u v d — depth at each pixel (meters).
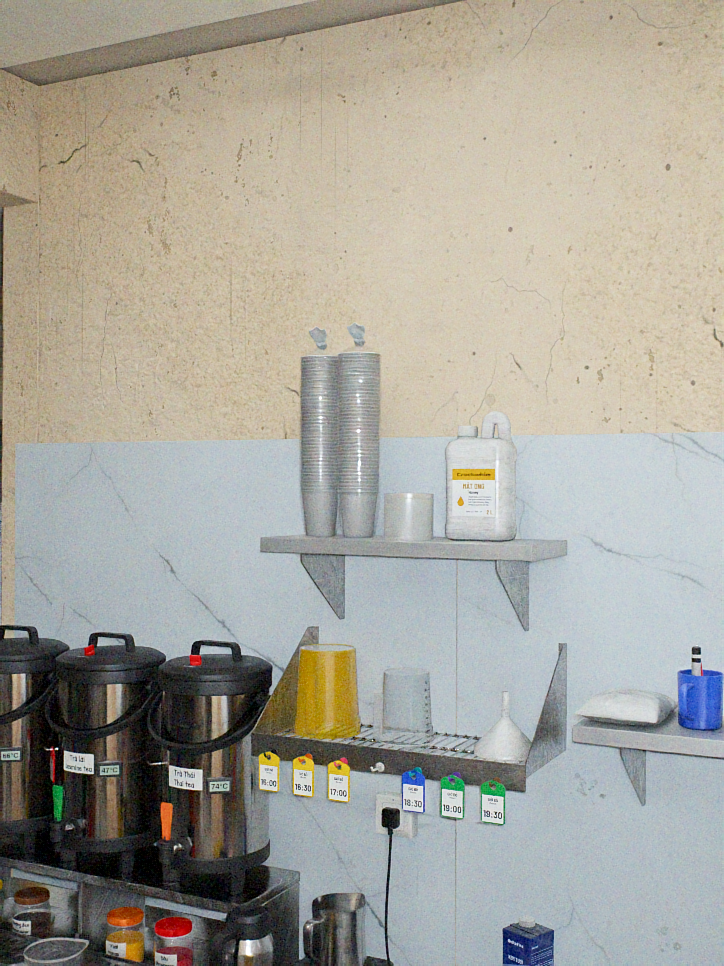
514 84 2.317
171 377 2.699
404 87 2.428
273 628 2.566
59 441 2.853
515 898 2.307
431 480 2.392
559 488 2.268
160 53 2.664
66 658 2.514
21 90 2.827
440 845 2.381
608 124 2.229
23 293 2.908
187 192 2.680
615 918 2.215
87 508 2.807
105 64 2.735
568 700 2.258
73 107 2.836
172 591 2.691
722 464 2.127
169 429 2.701
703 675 2.059
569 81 2.265
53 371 2.863
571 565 2.256
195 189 2.670
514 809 2.308
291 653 2.544
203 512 2.652
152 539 2.718
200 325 2.662
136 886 2.423
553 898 2.271
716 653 2.131
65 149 2.847
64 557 2.840
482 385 2.346
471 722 2.350
